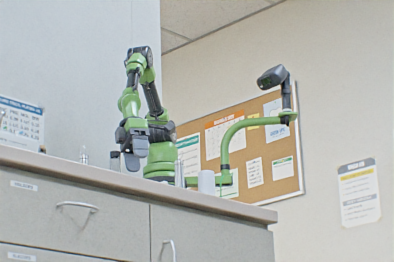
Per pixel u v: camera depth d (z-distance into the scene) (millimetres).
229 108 4907
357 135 4301
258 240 2508
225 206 2421
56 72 2724
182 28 5088
